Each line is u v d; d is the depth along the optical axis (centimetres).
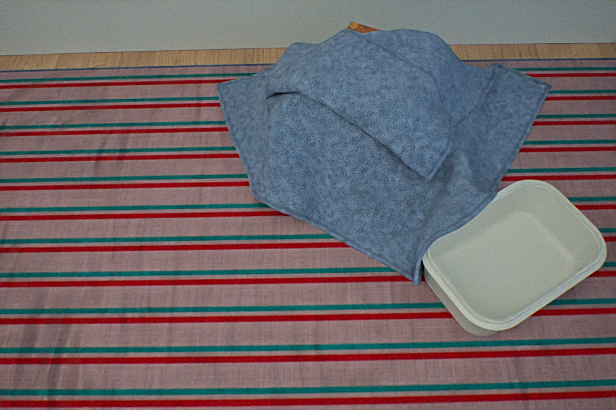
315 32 87.5
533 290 66.7
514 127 79.9
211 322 65.5
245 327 65.1
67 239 71.8
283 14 84.4
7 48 89.3
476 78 82.0
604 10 84.0
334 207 72.2
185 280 68.5
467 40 89.1
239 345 64.0
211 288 67.9
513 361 62.4
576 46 89.3
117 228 72.6
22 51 89.9
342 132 69.5
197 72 87.4
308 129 70.8
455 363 62.4
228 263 69.6
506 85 84.3
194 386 61.6
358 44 71.5
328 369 62.3
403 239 70.5
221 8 83.3
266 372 62.3
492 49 89.2
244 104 83.0
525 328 64.4
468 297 66.4
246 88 84.8
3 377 62.4
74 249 71.0
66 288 68.2
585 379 61.1
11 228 72.9
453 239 68.1
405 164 69.5
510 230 71.1
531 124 80.1
